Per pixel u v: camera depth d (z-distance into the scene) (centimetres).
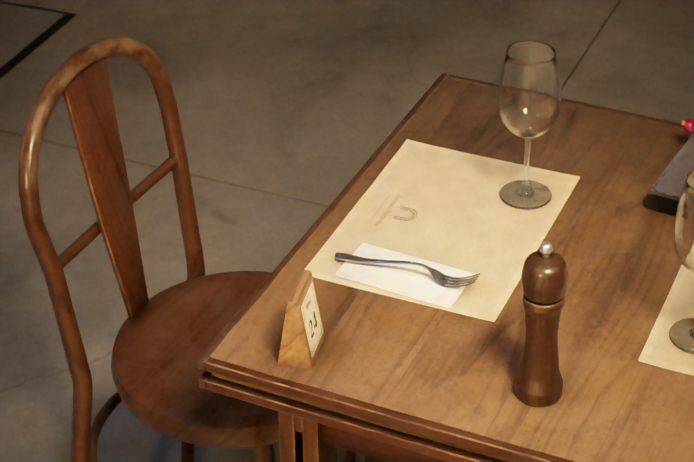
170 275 358.6
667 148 243.3
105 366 331.8
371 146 403.4
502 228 225.9
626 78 430.9
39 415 319.0
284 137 407.9
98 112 250.9
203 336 259.2
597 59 440.2
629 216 227.9
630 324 206.9
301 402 199.7
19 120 418.1
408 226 226.8
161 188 388.9
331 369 200.5
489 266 218.3
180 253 365.7
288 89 428.8
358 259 218.3
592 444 187.7
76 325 247.1
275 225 374.5
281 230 372.7
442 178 237.2
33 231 238.5
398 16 463.9
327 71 436.8
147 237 371.3
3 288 355.5
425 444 192.7
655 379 197.4
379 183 236.3
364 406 194.4
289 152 401.7
